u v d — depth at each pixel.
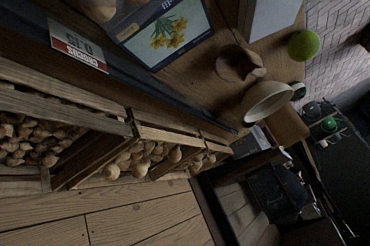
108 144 0.422
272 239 1.712
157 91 0.394
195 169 0.949
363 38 2.655
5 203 0.428
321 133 4.930
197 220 0.976
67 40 0.244
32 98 0.256
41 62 0.283
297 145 1.974
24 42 0.252
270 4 0.303
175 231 0.808
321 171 4.793
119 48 0.315
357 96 6.095
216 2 0.318
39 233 0.447
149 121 0.478
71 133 0.419
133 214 0.684
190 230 0.889
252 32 0.341
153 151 0.635
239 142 1.697
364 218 4.289
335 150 4.738
